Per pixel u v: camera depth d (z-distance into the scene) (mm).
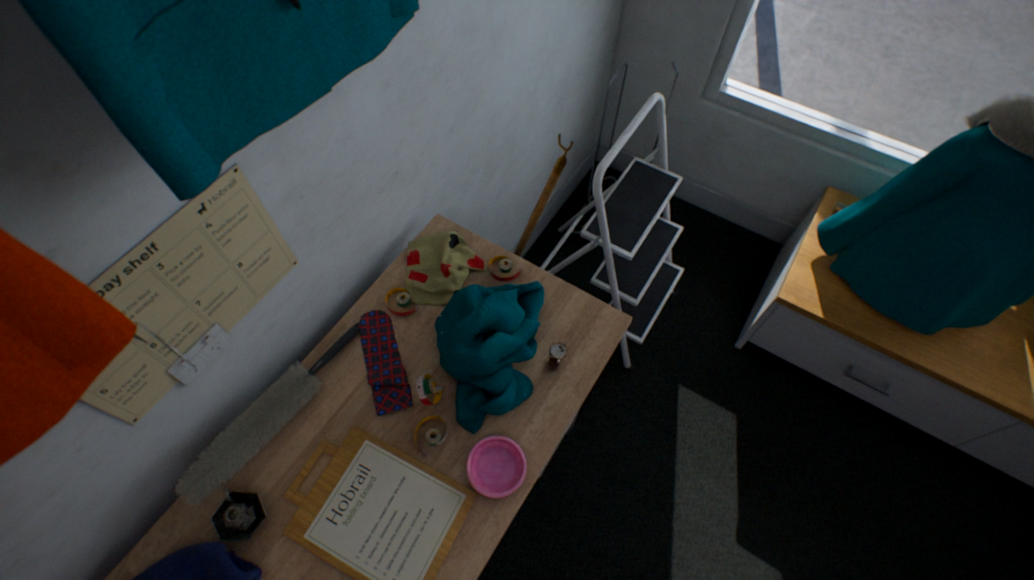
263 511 1081
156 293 885
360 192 1233
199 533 1078
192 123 669
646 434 2067
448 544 1058
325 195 1135
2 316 482
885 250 1705
